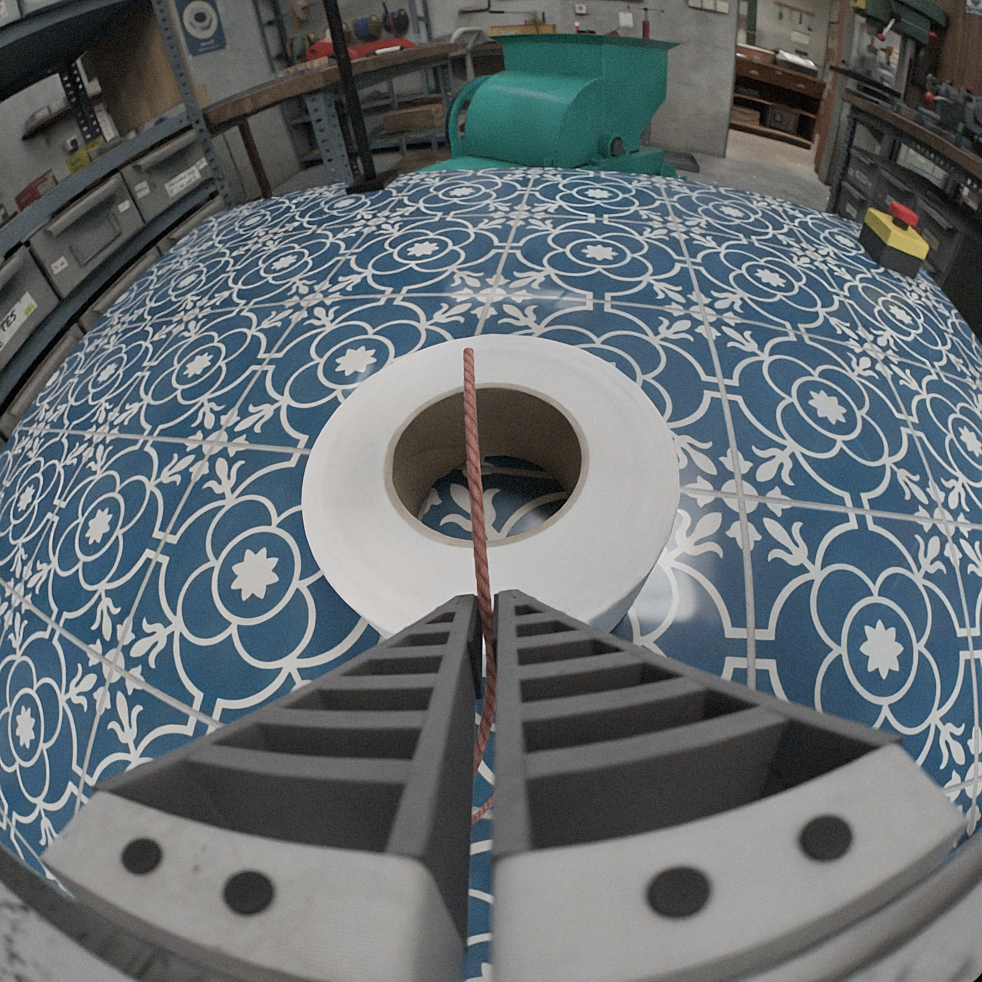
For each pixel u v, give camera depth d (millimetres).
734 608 185
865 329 289
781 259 354
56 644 199
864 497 205
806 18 2815
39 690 179
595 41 526
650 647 181
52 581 227
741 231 389
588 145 690
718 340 286
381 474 179
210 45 1652
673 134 2574
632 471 169
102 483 274
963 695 128
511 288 338
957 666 138
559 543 155
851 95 701
